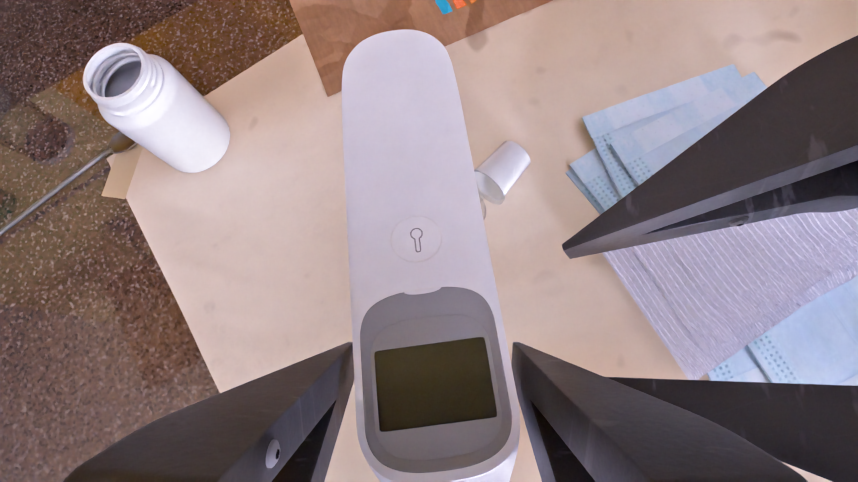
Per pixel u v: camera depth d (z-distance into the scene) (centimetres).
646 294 28.4
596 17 35.7
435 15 37.1
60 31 41.0
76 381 32.9
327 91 36.3
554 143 33.5
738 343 27.3
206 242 34.4
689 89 32.2
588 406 9.4
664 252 28.4
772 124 10.3
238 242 34.2
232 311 32.9
